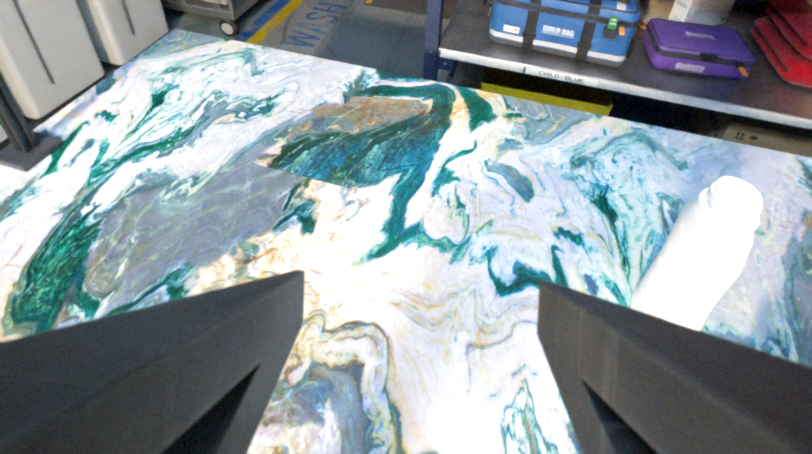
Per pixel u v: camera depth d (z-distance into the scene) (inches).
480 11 61.18
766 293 21.78
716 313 20.92
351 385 18.11
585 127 30.84
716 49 49.18
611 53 49.99
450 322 20.20
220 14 86.83
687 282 16.84
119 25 77.40
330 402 17.62
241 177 26.38
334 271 21.94
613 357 2.29
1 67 63.27
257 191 25.61
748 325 20.53
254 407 2.62
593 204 25.67
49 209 24.20
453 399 17.84
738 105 46.85
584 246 23.50
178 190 25.48
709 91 48.52
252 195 25.38
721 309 21.08
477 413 17.49
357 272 21.94
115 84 32.84
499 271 22.23
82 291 20.76
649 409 1.99
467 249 23.13
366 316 20.29
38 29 65.33
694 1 55.62
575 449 16.70
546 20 50.64
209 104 31.43
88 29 76.76
